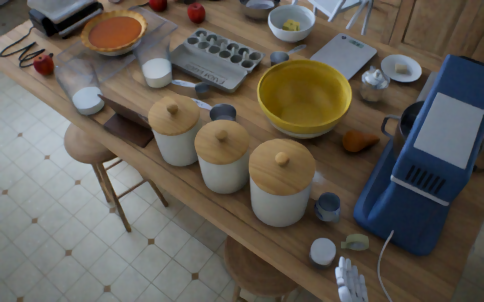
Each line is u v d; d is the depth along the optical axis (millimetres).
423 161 701
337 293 903
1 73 2781
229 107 1213
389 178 1044
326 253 898
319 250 903
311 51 1426
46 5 1476
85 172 2236
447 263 937
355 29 2754
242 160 978
